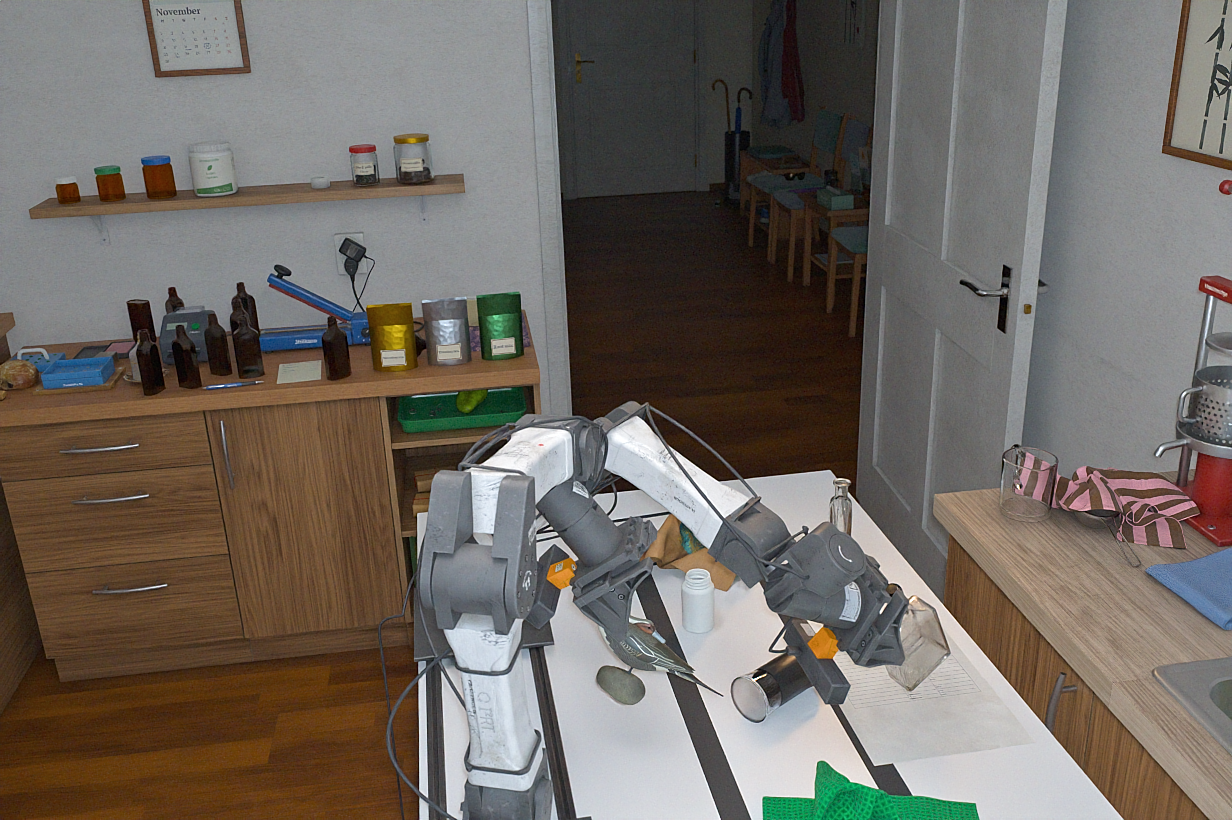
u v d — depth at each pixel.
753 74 8.775
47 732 2.787
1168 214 2.159
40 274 3.062
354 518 2.889
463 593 0.984
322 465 2.825
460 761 1.394
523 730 1.086
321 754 2.672
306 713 2.823
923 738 1.404
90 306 3.111
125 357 2.973
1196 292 2.095
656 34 8.617
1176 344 2.168
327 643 3.059
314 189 2.971
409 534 2.930
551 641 1.589
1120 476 1.847
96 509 2.782
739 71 8.800
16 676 2.967
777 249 7.175
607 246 7.416
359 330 2.981
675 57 8.698
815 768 1.359
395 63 2.999
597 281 6.600
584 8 8.476
